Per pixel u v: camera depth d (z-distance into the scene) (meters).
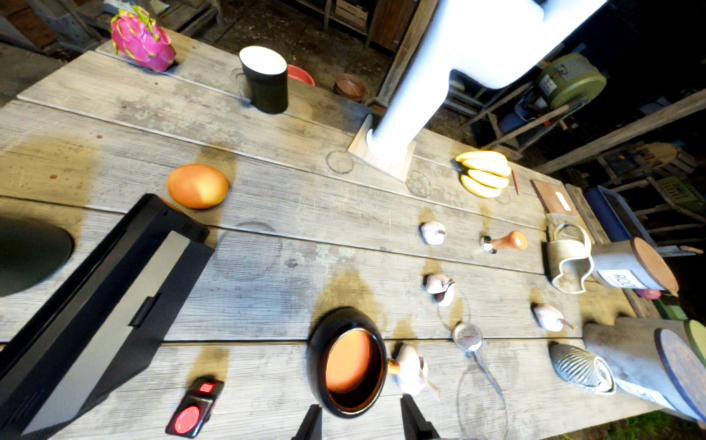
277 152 0.370
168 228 0.183
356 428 0.237
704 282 2.991
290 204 0.333
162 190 0.274
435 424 0.268
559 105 1.494
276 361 0.237
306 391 0.235
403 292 0.337
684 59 2.712
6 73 0.897
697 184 3.196
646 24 2.410
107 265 0.139
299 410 0.225
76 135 0.265
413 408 0.090
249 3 1.869
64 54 1.032
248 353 0.231
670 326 0.443
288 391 0.229
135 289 0.163
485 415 0.297
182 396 0.199
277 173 0.351
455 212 0.481
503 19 0.217
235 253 0.272
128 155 0.277
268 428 0.211
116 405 0.182
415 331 0.314
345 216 0.362
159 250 0.179
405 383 0.248
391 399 0.262
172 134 0.313
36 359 0.112
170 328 0.217
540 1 2.236
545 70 1.559
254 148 0.356
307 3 2.020
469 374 0.316
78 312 0.126
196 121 0.338
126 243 0.148
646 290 0.884
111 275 0.140
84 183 0.246
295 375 0.238
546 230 0.600
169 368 0.204
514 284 0.444
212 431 0.196
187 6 1.314
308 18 2.154
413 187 0.465
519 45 0.230
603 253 0.559
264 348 0.238
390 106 0.370
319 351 0.216
